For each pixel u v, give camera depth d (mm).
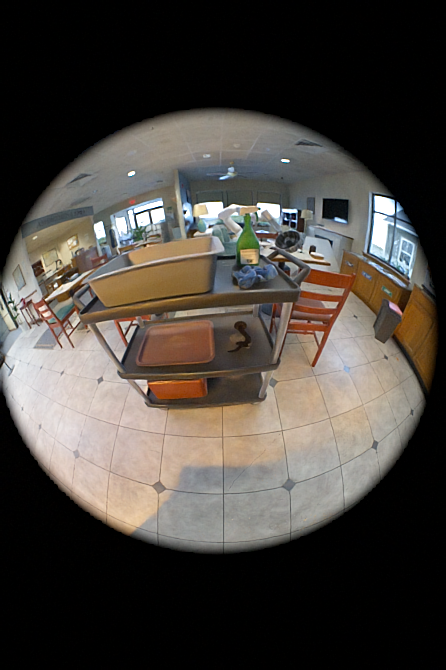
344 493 350
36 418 715
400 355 1028
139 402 1081
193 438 875
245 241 570
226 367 696
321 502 375
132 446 800
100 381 1220
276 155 1693
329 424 804
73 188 1254
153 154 1440
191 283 451
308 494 461
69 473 456
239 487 601
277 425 892
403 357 989
